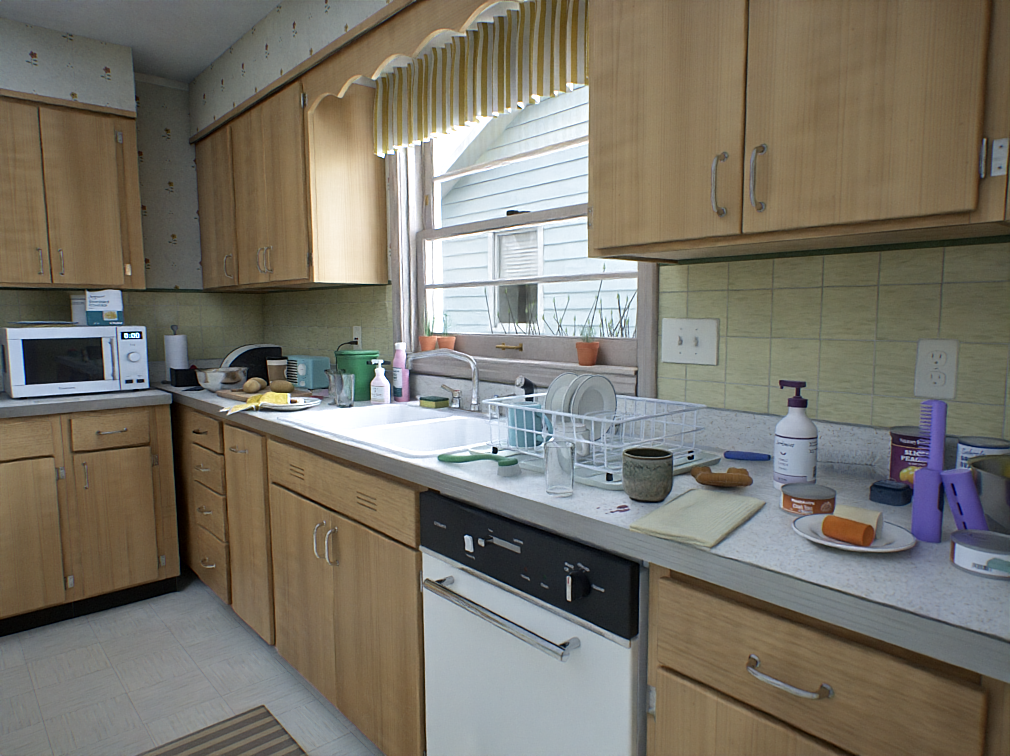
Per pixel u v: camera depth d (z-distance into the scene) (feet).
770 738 2.910
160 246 10.947
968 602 2.499
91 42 9.196
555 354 6.888
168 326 11.113
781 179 3.617
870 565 2.869
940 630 2.332
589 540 3.573
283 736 6.439
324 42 7.401
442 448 6.750
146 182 10.742
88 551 8.815
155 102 10.741
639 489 3.790
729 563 2.943
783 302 4.806
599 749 3.662
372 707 5.719
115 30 8.960
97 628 8.735
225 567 8.481
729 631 3.025
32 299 9.863
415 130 7.513
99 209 9.389
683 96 4.033
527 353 7.209
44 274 9.024
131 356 9.397
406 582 5.137
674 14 4.038
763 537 3.233
